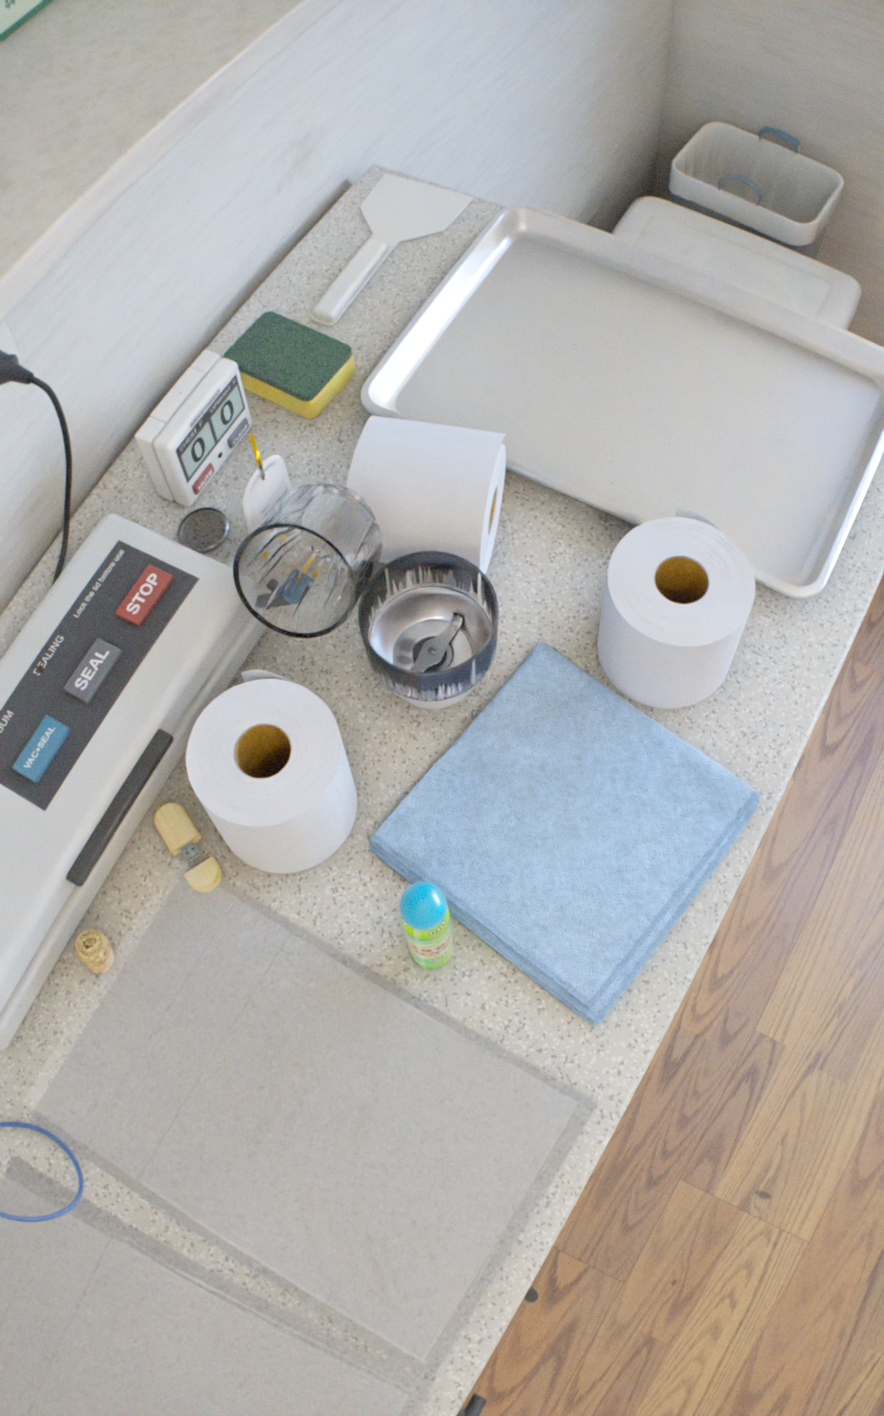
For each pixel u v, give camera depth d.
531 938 0.855
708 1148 1.704
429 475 0.863
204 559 0.870
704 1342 1.618
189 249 0.944
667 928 0.859
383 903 0.870
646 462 0.982
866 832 1.846
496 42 1.203
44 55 0.470
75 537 0.964
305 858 0.856
